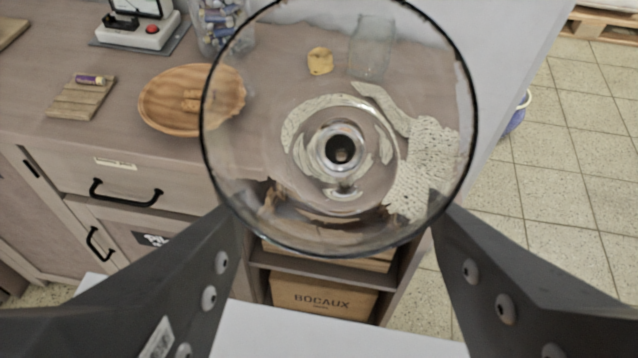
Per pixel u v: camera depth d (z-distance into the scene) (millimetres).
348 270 947
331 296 1114
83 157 689
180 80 693
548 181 1747
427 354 414
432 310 1369
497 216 1622
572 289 75
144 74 734
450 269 108
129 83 717
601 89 2167
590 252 1534
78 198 833
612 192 1722
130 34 759
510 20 776
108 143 626
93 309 65
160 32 768
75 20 836
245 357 405
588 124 1987
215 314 105
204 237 97
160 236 896
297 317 432
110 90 701
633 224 1623
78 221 899
